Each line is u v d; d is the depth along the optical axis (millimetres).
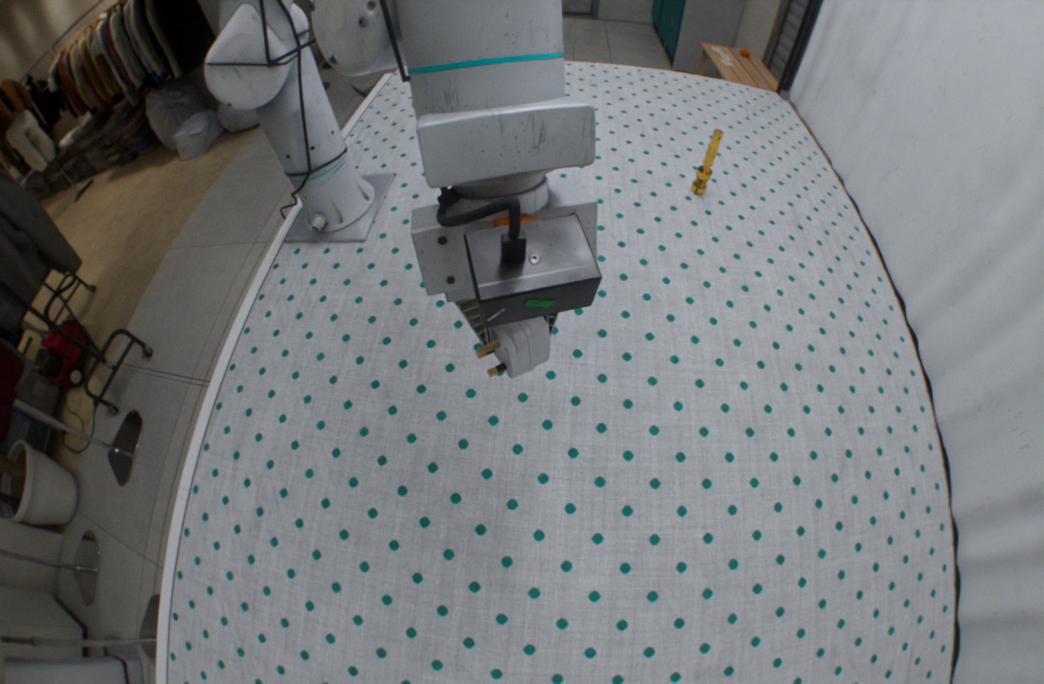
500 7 156
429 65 179
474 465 503
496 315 210
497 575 436
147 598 903
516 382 559
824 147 864
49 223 768
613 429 524
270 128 498
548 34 179
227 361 582
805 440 503
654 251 671
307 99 493
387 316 615
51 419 818
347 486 487
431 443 518
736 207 731
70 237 2037
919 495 441
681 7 2069
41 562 664
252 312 627
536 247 209
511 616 412
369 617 405
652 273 648
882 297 627
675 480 488
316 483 487
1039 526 229
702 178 710
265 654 364
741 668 360
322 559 438
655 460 502
